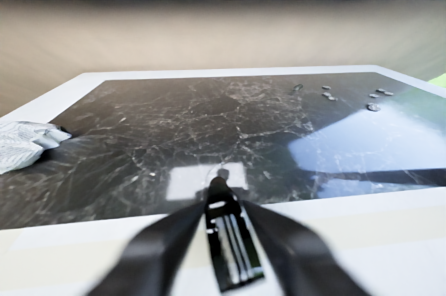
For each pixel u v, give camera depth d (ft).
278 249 0.192
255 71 1.245
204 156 0.524
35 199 0.405
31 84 1.369
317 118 0.706
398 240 0.340
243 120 0.692
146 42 1.046
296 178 0.457
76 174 0.466
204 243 0.335
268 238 0.214
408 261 0.312
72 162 0.502
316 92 0.924
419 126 0.661
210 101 0.831
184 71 1.240
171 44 1.077
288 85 1.007
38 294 0.275
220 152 0.538
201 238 0.342
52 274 0.295
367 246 0.332
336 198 0.416
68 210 0.383
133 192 0.421
